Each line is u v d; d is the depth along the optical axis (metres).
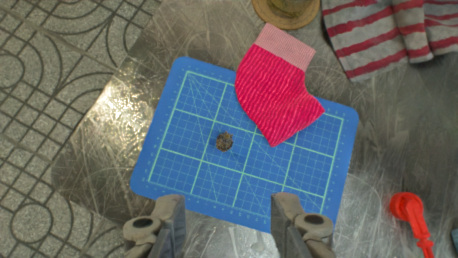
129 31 1.154
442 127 0.384
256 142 0.358
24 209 1.008
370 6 0.401
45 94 1.085
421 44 0.375
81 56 1.121
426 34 0.384
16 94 1.076
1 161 1.031
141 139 0.351
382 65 0.386
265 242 0.341
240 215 0.341
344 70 0.385
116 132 0.350
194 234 0.336
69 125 1.071
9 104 1.068
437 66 0.400
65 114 1.077
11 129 1.053
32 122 1.063
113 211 0.334
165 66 0.370
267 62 0.374
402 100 0.387
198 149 0.351
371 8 0.402
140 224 0.116
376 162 0.369
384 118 0.380
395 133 0.378
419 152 0.375
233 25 0.387
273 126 0.340
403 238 0.354
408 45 0.383
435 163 0.374
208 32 0.383
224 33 0.384
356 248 0.348
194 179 0.345
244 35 0.386
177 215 0.132
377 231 0.353
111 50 1.135
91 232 1.012
